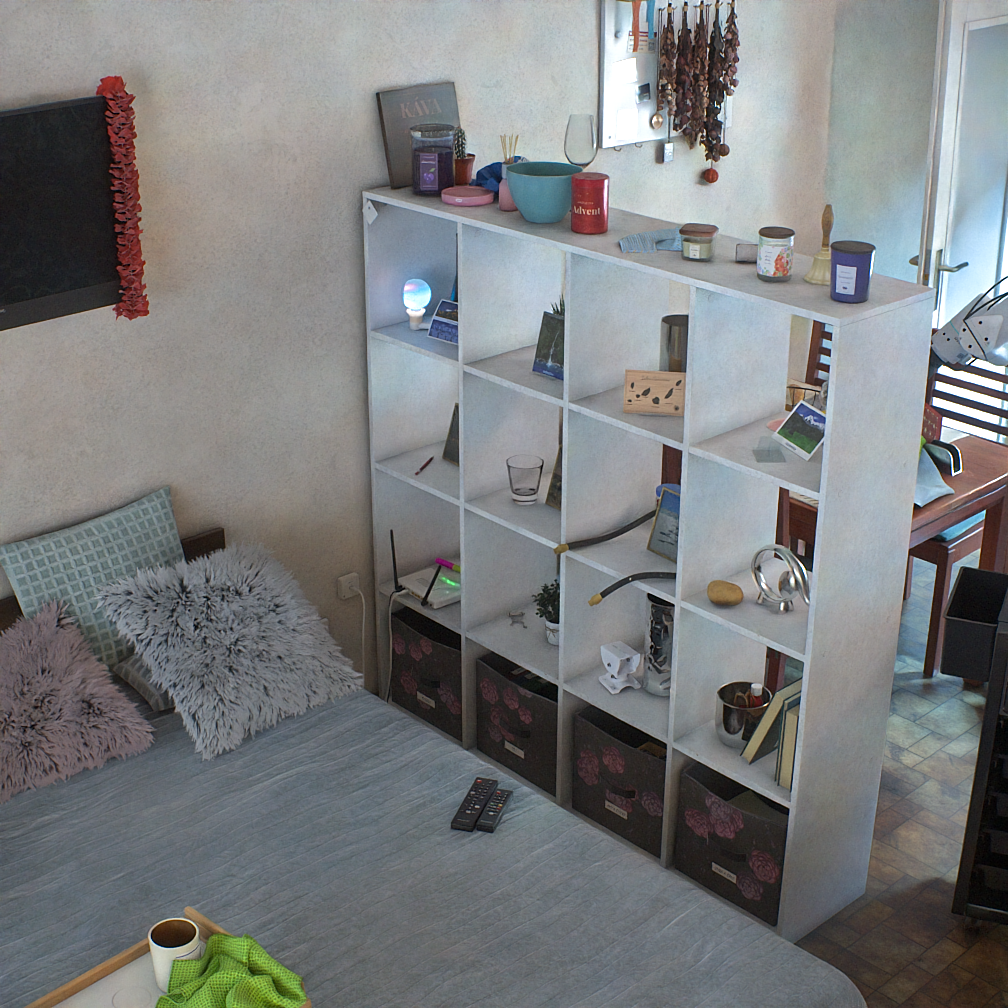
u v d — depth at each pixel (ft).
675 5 15.183
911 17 17.981
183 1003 7.907
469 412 13.156
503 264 12.916
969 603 12.117
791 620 11.505
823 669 11.152
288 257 13.073
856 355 10.261
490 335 13.057
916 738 14.874
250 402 13.255
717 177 16.214
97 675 11.543
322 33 12.617
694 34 15.440
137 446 12.616
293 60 12.511
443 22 13.417
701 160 16.210
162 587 11.846
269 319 13.133
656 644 12.730
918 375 10.863
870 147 18.159
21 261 11.006
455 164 13.391
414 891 10.012
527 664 13.388
